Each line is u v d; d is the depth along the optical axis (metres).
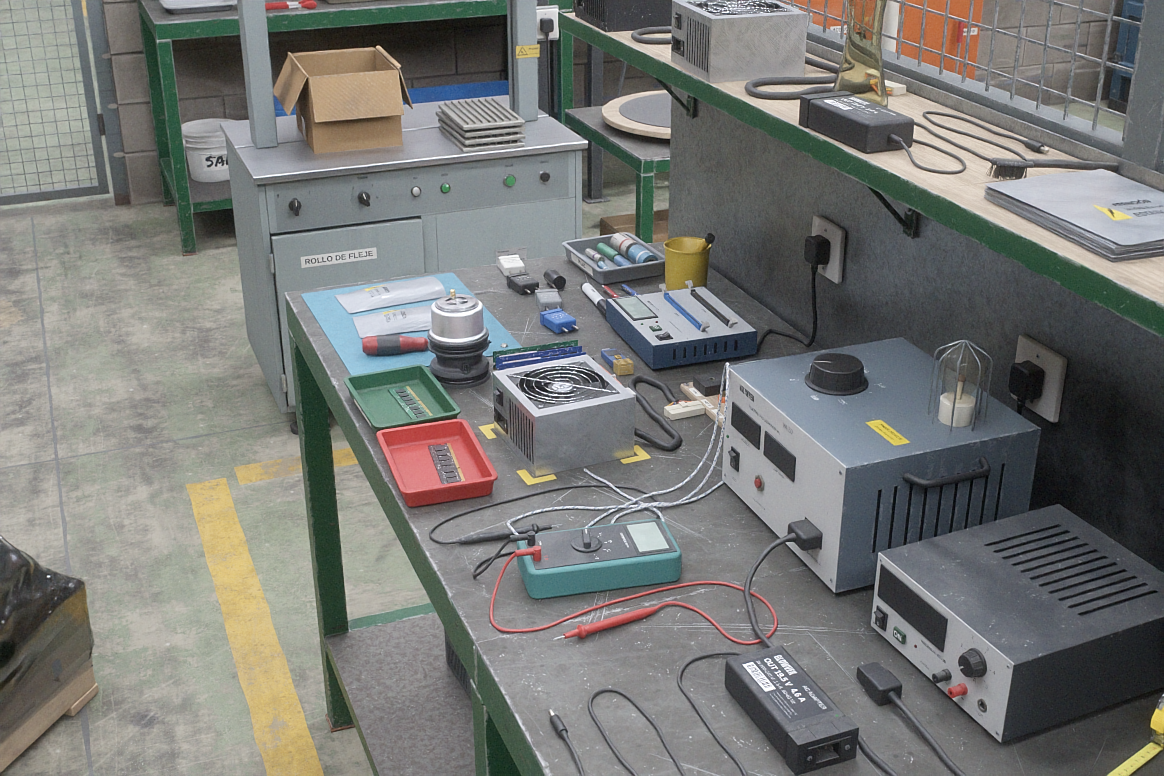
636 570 1.552
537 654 1.450
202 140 5.275
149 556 3.309
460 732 2.383
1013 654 1.283
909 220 1.885
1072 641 1.301
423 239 3.746
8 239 5.388
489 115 3.737
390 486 1.773
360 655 2.582
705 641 1.470
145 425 3.935
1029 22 7.033
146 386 4.170
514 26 3.867
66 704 2.743
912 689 1.395
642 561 1.549
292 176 3.525
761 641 1.468
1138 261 1.254
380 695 2.474
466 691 2.471
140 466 3.716
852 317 2.078
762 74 1.906
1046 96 7.259
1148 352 1.508
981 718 1.330
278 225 3.583
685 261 2.322
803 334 2.228
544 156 3.778
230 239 5.376
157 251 5.255
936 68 1.859
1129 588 1.389
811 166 2.120
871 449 1.507
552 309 2.301
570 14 2.350
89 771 2.620
